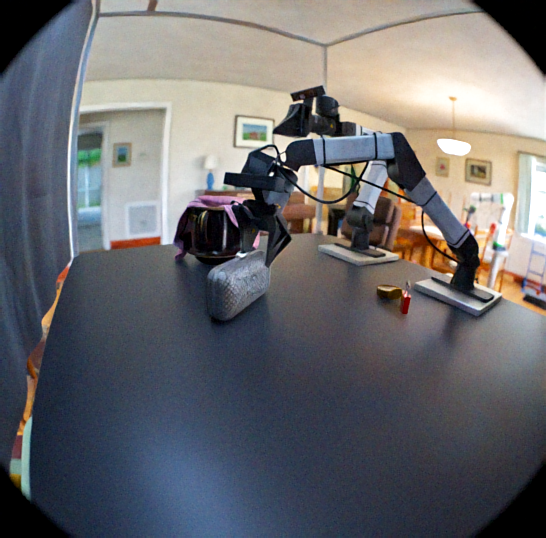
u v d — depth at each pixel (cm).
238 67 289.4
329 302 66.3
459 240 65.1
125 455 24.3
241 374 40.8
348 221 103.5
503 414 28.5
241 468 25.2
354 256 98.4
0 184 27.6
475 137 407.5
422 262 314.1
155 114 424.9
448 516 16.7
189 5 140.4
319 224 142.7
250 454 27.2
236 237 86.5
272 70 299.5
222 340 49.3
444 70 208.1
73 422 26.5
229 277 52.5
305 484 23.5
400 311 62.4
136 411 31.1
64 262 78.3
